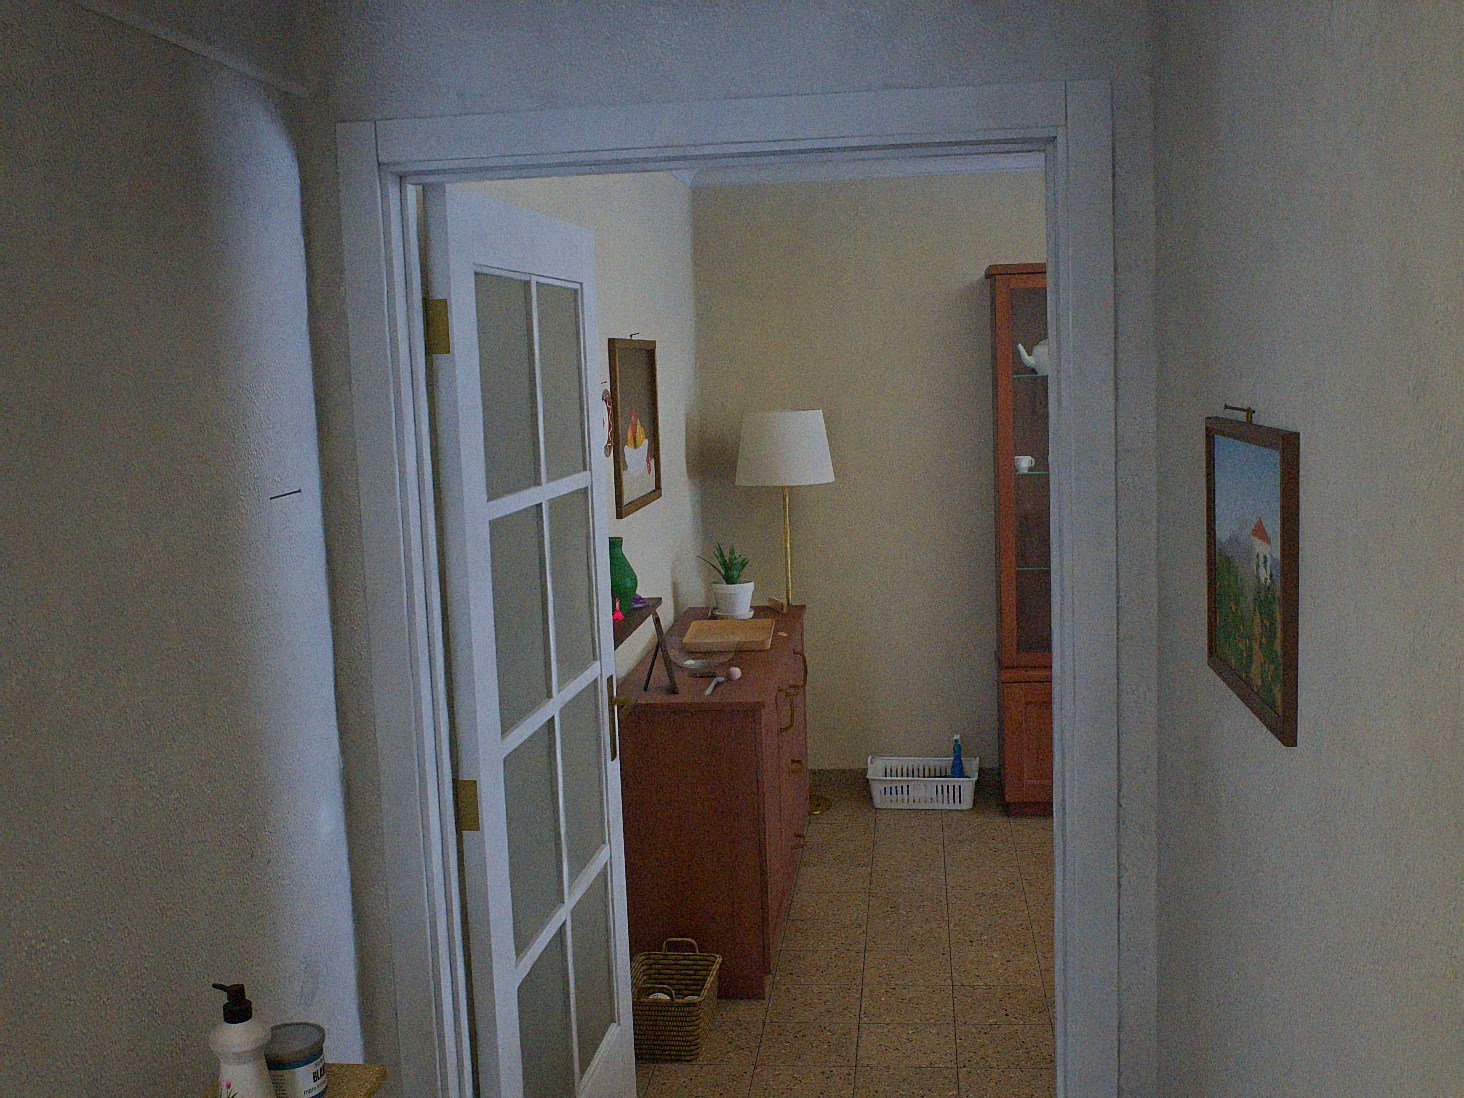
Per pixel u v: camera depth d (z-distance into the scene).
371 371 2.224
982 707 6.157
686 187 5.975
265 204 2.052
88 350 1.599
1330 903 1.252
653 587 5.018
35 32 1.507
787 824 4.773
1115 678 2.161
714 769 4.110
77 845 1.554
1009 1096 3.574
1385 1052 1.105
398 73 2.174
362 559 2.273
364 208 2.194
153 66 1.748
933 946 4.510
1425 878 1.011
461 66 2.163
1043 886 4.979
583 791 3.136
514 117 2.154
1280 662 1.356
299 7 2.170
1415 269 1.003
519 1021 2.664
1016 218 5.897
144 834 1.691
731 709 4.074
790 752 4.943
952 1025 3.970
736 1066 3.786
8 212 1.457
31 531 1.487
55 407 1.534
